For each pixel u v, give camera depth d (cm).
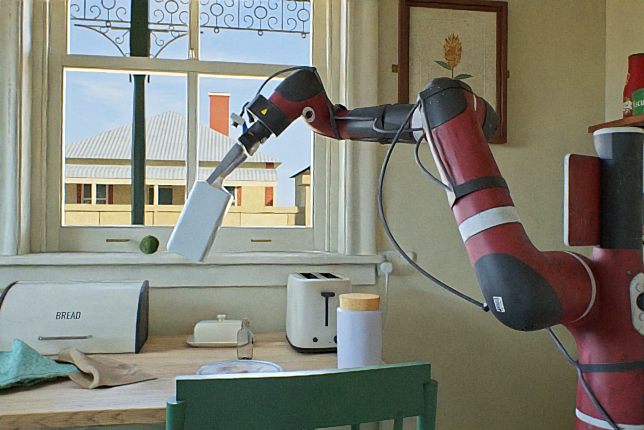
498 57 195.1
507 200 104.6
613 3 199.9
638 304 103.4
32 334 149.0
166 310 179.5
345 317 134.4
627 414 101.2
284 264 184.0
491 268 100.9
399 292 191.4
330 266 186.3
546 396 199.6
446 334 193.9
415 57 191.2
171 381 127.0
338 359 137.1
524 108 198.7
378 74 190.5
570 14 201.6
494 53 195.6
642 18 186.0
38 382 125.3
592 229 105.6
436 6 191.7
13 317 150.0
